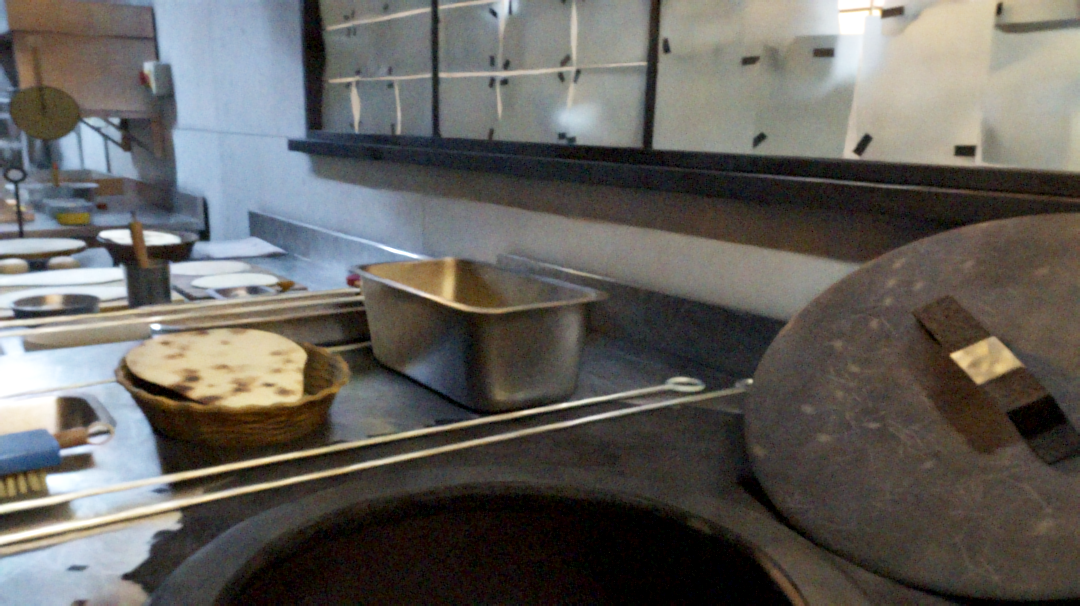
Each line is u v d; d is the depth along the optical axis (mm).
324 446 861
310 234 2188
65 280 1785
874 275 832
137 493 751
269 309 1197
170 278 1541
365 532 750
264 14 2298
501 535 823
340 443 870
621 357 1201
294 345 1026
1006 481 628
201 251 2304
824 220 1015
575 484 765
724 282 1152
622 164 1238
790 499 713
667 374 1124
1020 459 633
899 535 643
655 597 846
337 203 2104
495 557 851
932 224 910
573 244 1396
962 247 799
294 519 687
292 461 823
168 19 3004
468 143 1592
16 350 1347
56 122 3040
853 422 731
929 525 636
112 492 735
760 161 1071
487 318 905
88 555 645
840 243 1002
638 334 1266
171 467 807
